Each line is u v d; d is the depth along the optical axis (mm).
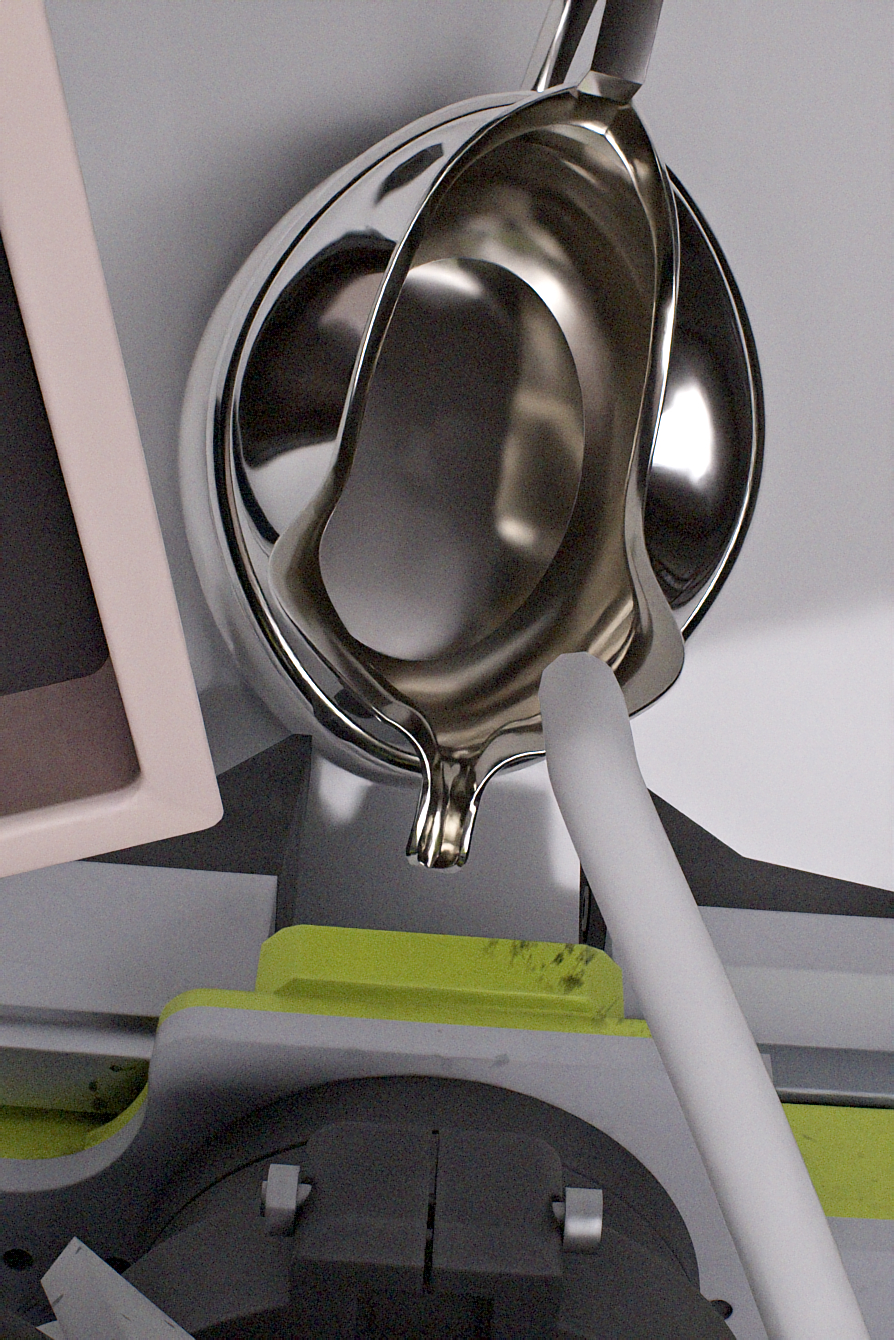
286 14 405
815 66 417
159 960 274
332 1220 212
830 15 417
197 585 403
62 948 275
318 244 342
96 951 275
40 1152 262
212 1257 224
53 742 151
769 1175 136
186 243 403
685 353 348
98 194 401
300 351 342
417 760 347
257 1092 250
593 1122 250
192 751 146
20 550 144
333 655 319
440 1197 215
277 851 299
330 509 334
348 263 342
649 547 346
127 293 401
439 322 398
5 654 150
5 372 135
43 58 110
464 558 398
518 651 398
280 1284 217
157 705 142
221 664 404
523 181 392
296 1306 214
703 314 348
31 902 282
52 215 117
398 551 397
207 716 404
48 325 121
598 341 400
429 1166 219
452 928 409
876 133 418
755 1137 137
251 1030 248
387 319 341
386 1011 253
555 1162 223
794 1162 137
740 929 287
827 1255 135
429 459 398
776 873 305
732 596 415
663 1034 141
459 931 409
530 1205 215
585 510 400
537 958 259
